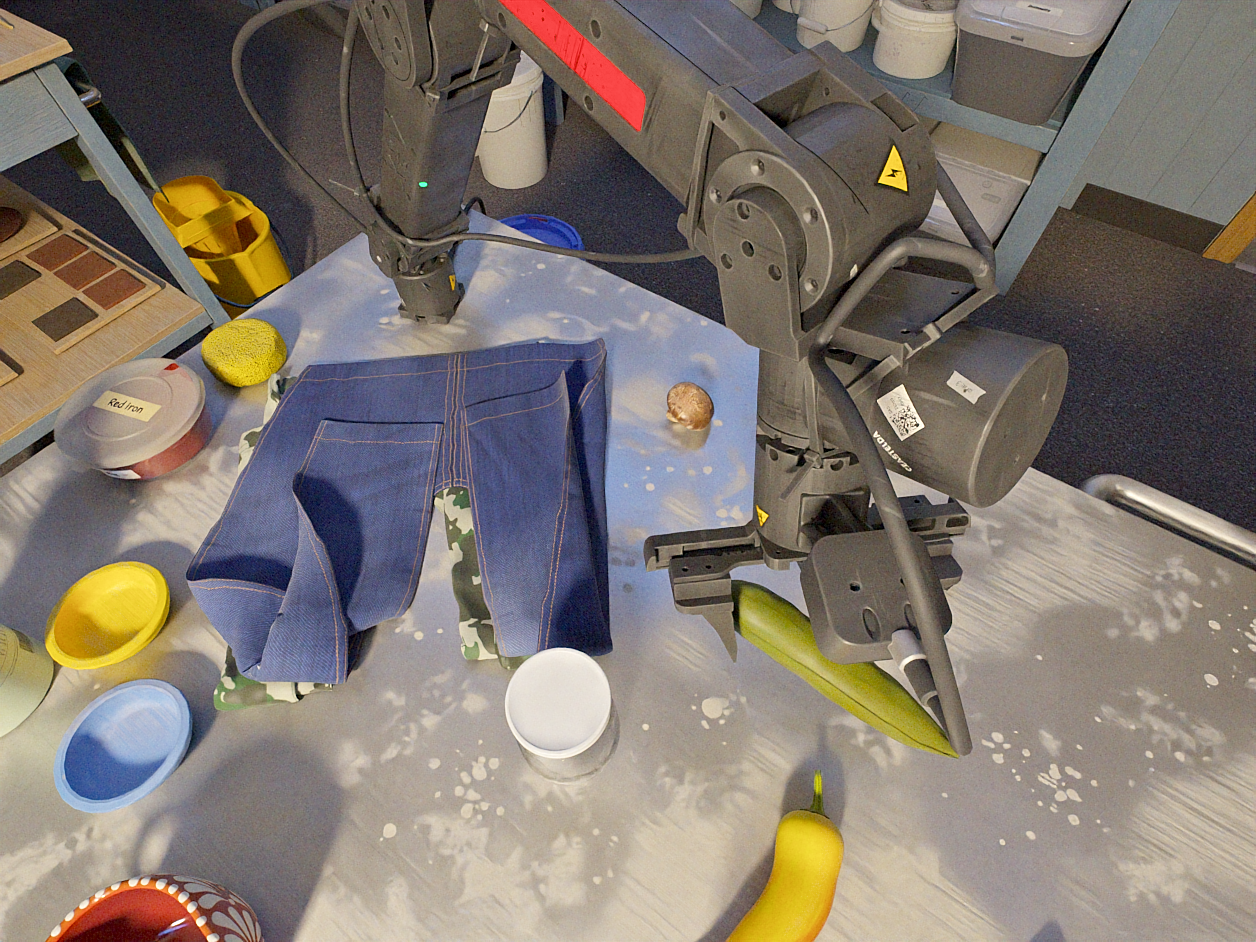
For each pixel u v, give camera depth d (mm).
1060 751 439
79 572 524
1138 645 478
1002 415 213
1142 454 1666
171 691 449
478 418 589
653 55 232
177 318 1560
